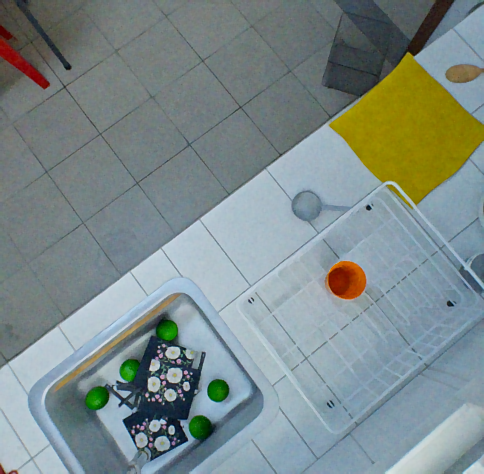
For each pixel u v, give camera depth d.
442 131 1.032
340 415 0.866
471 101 1.048
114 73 2.051
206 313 0.968
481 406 0.652
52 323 1.857
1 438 0.931
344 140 1.035
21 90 2.042
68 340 0.965
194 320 1.132
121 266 1.895
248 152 1.976
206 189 1.949
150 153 1.981
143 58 2.062
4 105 2.030
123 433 1.087
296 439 0.923
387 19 2.081
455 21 1.576
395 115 1.040
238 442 0.922
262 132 1.992
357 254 0.989
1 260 1.906
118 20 2.098
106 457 1.028
